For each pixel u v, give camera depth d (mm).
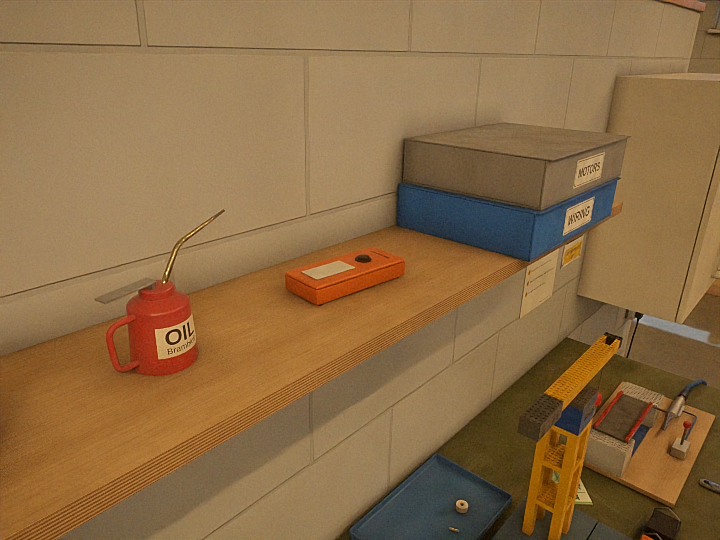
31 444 418
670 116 1543
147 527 727
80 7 510
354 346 567
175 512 757
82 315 586
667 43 1902
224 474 810
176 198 635
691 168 1542
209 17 608
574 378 889
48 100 509
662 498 1191
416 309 652
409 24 862
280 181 746
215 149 657
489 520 1140
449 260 808
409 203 930
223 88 644
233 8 627
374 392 1062
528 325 1593
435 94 961
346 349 561
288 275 680
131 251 610
